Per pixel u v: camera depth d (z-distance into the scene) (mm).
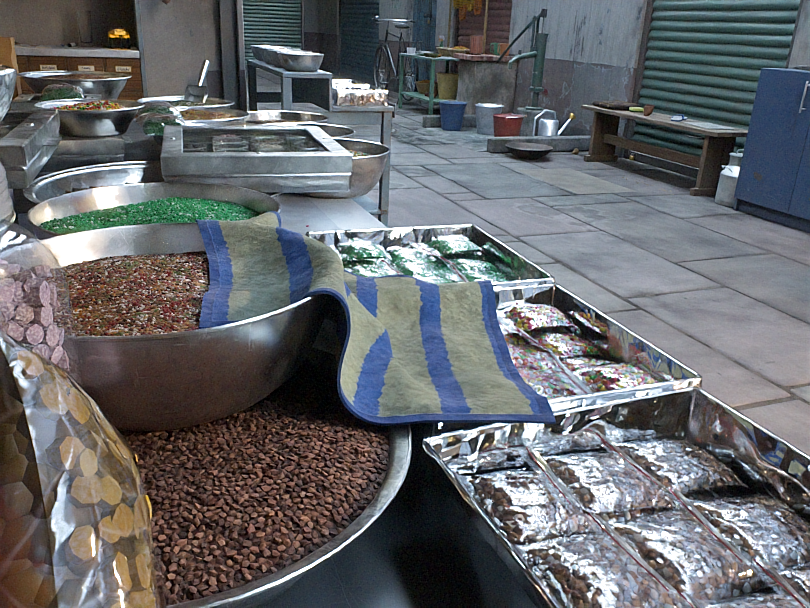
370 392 531
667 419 561
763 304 2960
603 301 2917
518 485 479
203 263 588
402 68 8950
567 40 6798
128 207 809
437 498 456
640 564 406
